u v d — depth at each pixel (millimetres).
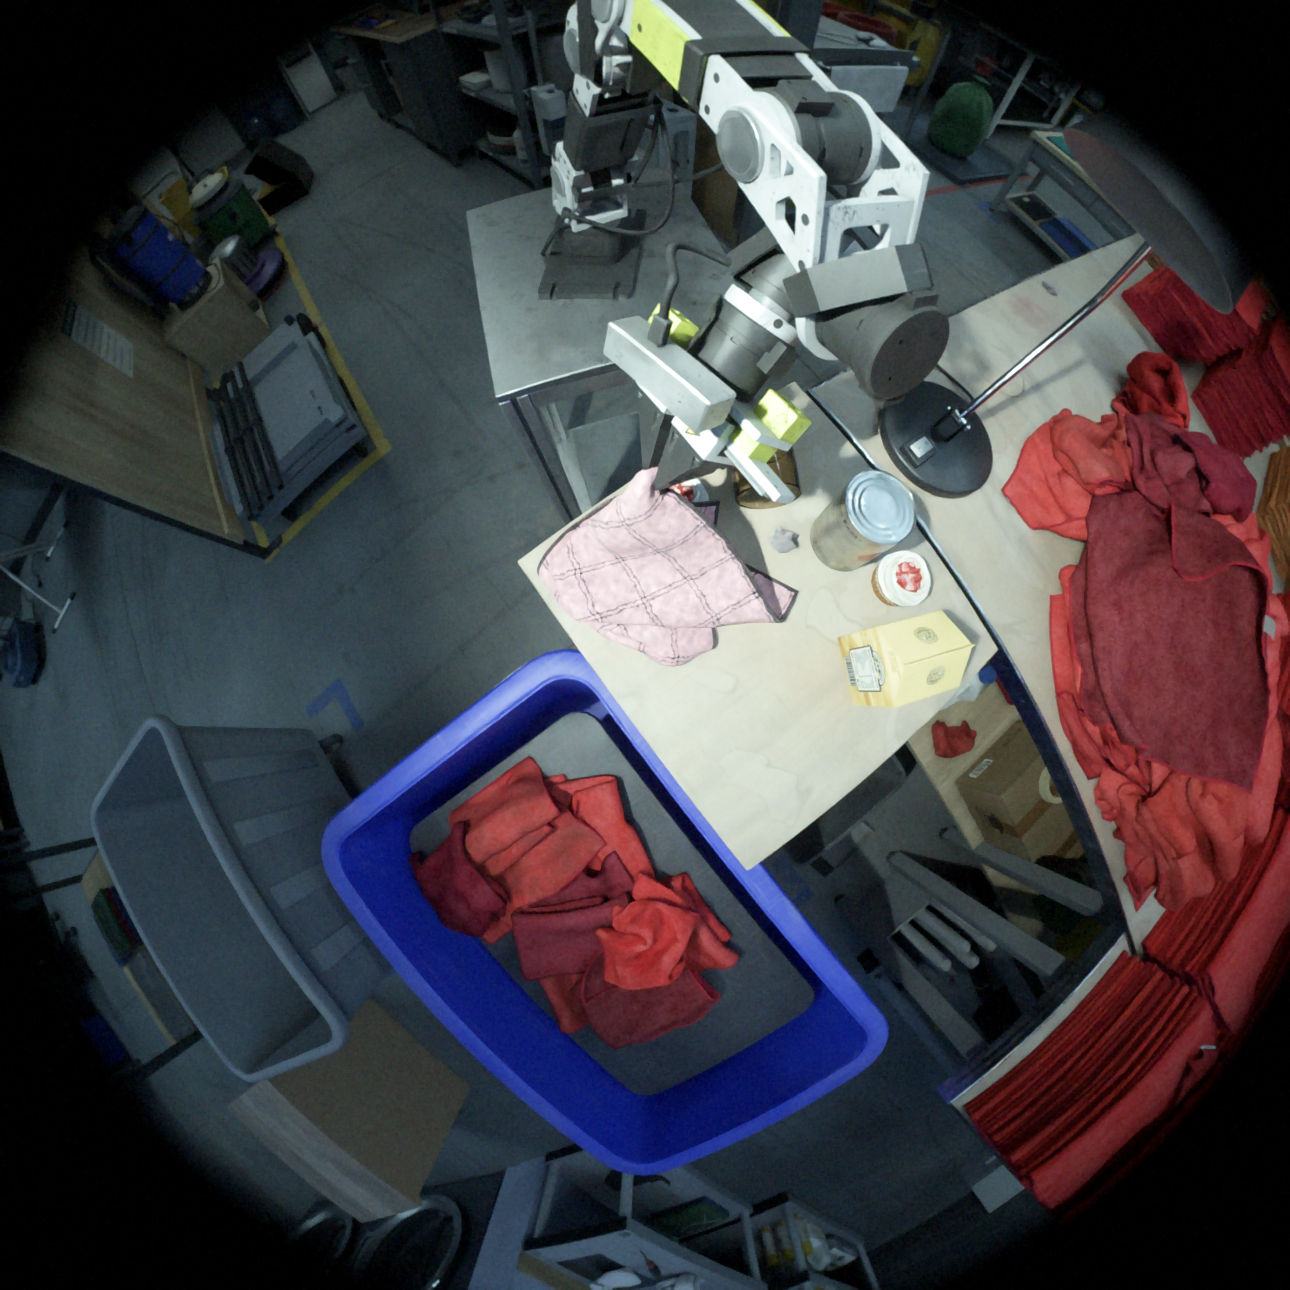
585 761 829
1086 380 565
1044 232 1521
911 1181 1203
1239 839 287
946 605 525
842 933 1353
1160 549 385
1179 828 349
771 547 529
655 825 819
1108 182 134
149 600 1446
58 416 541
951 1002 1215
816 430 544
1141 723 399
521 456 1492
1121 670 409
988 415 551
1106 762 444
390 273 1588
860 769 507
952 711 1203
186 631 1434
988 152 1709
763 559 528
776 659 518
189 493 1080
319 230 1643
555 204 443
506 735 839
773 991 787
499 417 1507
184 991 631
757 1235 1120
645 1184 1181
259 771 922
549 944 743
